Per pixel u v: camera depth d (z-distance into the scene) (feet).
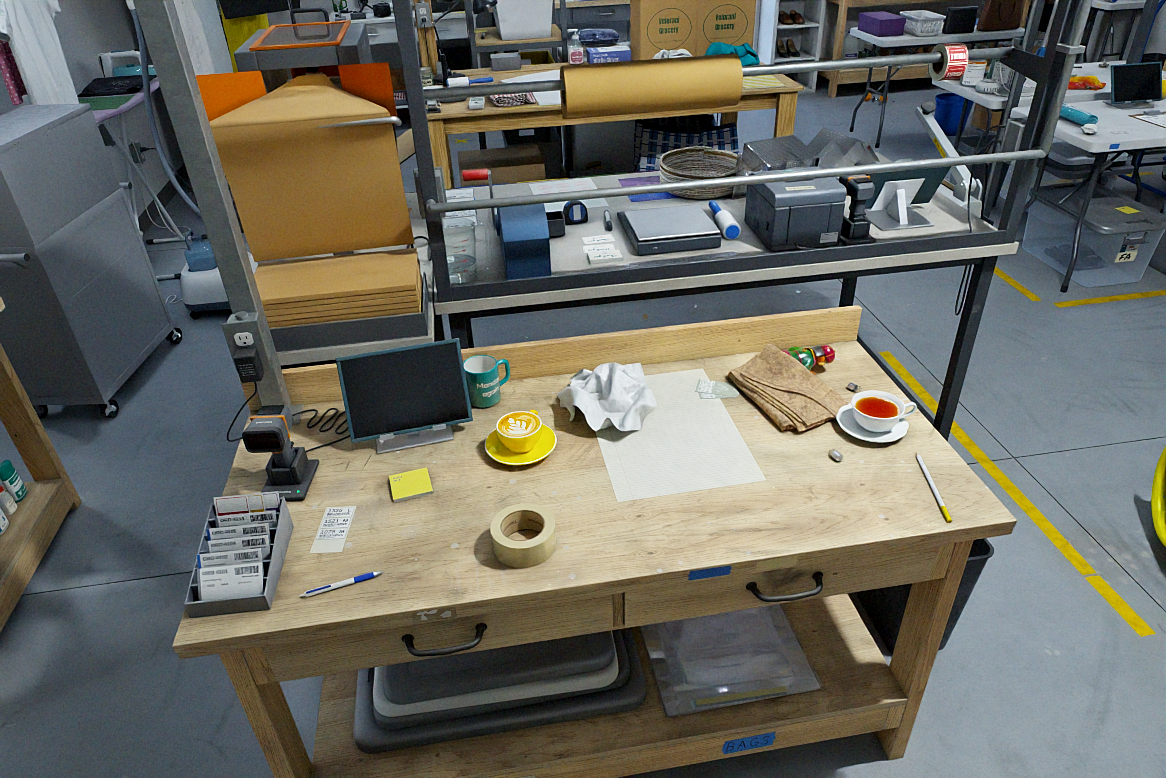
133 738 6.630
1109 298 12.406
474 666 5.683
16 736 6.682
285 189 5.862
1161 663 6.902
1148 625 7.239
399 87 22.104
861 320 12.091
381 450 5.457
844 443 5.380
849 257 6.998
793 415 5.517
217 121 5.427
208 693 6.970
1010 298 12.516
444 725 5.642
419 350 5.478
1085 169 14.156
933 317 12.094
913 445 5.337
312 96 5.710
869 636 6.285
